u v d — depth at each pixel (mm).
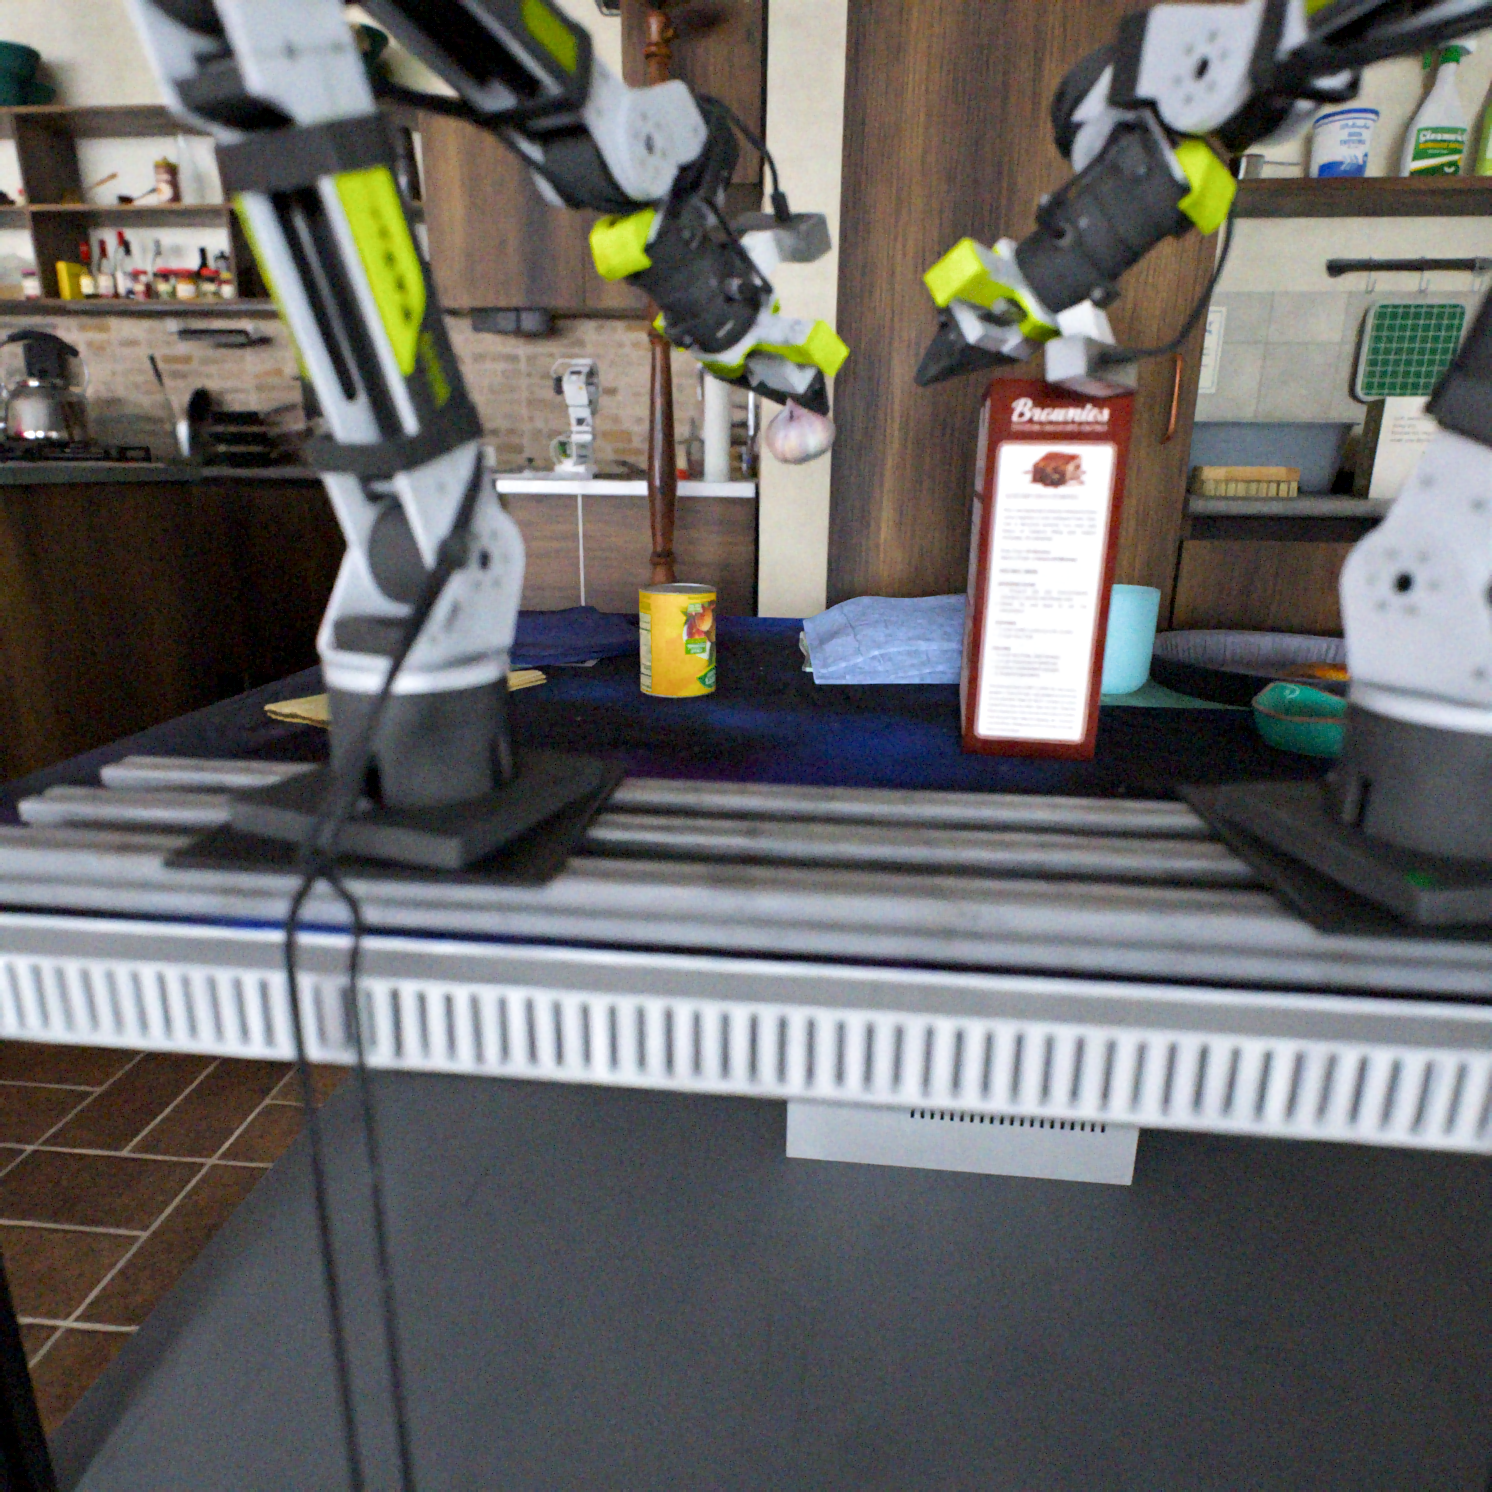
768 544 2262
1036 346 682
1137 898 449
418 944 462
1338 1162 1033
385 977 436
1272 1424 748
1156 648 1099
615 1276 877
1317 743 772
